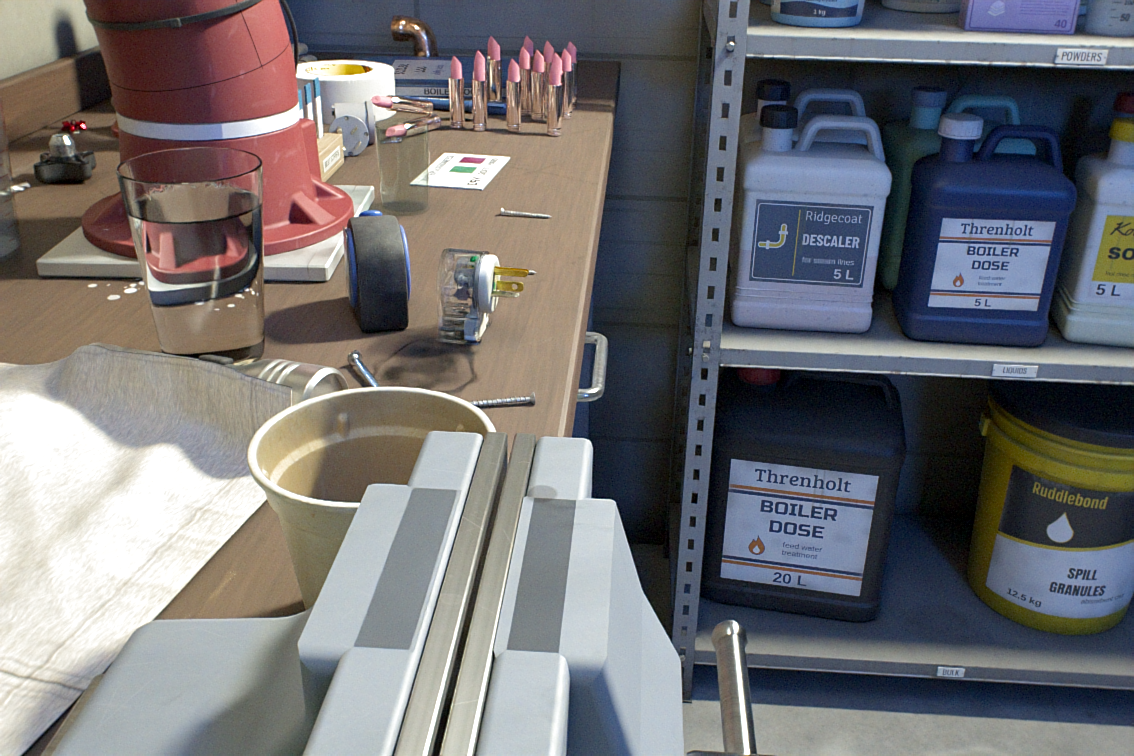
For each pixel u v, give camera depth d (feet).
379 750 0.737
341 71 4.386
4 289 2.576
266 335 2.367
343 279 2.680
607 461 6.647
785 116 4.681
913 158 5.115
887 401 5.516
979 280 4.724
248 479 1.815
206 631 1.110
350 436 1.520
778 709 5.579
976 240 4.651
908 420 6.399
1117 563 5.425
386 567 0.923
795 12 4.389
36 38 4.042
